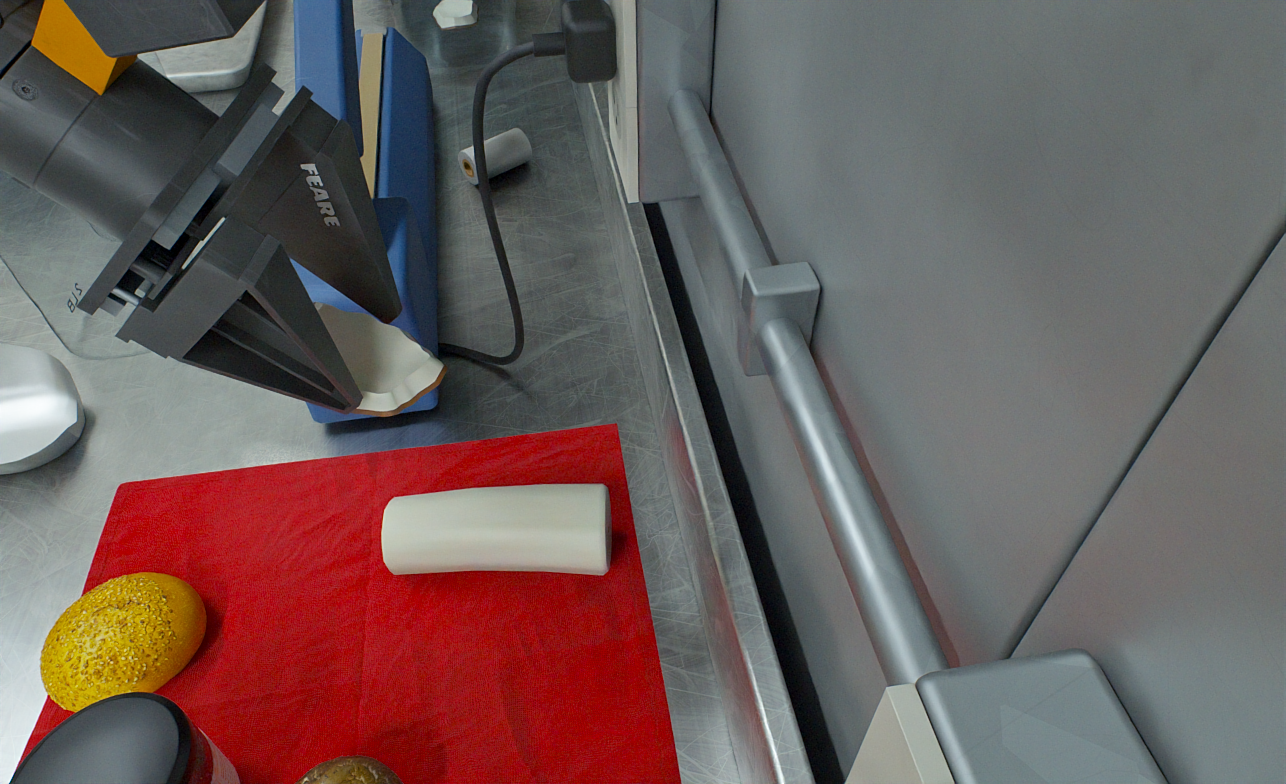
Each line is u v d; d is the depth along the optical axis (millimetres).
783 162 349
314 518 539
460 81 920
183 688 465
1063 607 193
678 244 611
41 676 453
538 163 814
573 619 491
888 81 245
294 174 374
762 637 387
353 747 443
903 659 234
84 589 506
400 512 489
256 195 385
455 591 504
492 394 612
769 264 351
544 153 826
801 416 294
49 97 302
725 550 418
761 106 369
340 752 441
